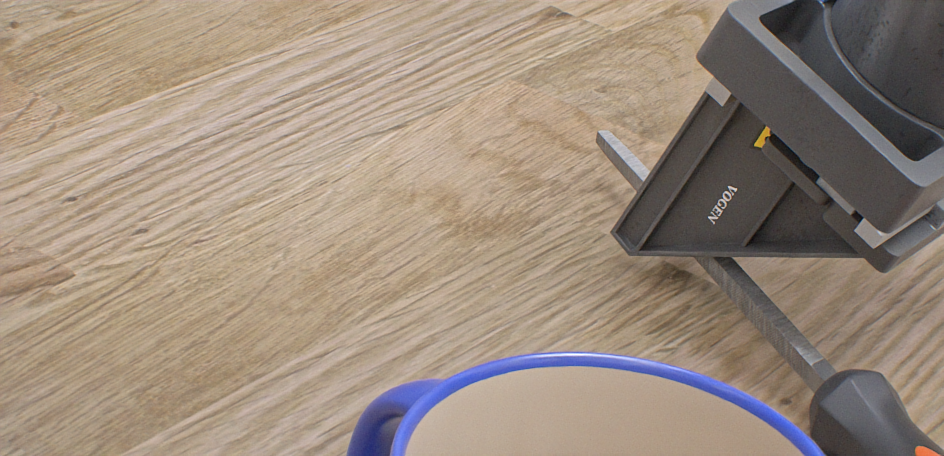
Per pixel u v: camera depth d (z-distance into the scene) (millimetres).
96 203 616
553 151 689
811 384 555
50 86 683
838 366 588
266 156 658
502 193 657
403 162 667
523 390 382
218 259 596
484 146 685
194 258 595
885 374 588
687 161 599
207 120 676
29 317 555
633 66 762
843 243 568
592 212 653
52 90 681
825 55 546
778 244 584
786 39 562
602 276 617
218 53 724
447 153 677
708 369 578
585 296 605
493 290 601
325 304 582
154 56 715
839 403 531
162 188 630
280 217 624
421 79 727
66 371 534
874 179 519
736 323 603
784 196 580
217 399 532
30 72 691
